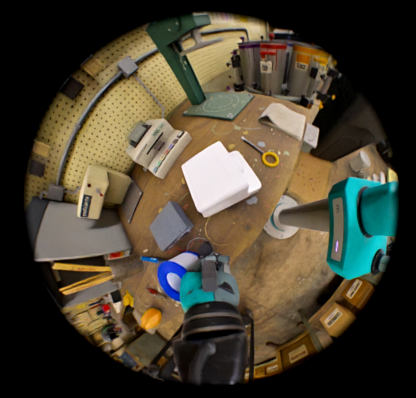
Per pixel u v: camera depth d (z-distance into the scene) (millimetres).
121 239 311
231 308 57
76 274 164
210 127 301
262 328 601
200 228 243
